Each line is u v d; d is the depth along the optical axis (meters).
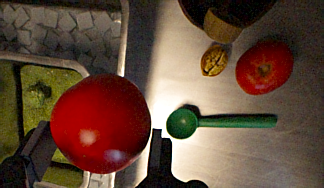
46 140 0.175
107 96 0.148
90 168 0.170
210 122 0.401
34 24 0.421
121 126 0.150
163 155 0.159
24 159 0.158
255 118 0.384
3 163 0.151
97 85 0.151
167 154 0.160
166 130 0.416
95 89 0.149
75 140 0.153
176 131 0.429
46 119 0.423
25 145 0.168
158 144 0.160
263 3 0.315
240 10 0.349
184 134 0.426
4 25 0.438
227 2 0.299
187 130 0.425
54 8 0.401
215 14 0.250
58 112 0.158
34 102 0.386
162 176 0.139
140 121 0.157
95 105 0.146
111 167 0.167
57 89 0.394
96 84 0.151
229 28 0.225
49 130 0.178
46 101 0.417
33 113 0.419
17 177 0.143
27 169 0.156
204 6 0.360
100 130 0.147
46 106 0.421
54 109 0.163
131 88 0.158
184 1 0.287
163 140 0.168
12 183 0.134
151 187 0.136
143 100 0.164
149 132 0.167
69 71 0.379
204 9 0.361
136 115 0.155
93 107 0.146
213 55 0.355
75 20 0.398
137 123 0.156
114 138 0.150
